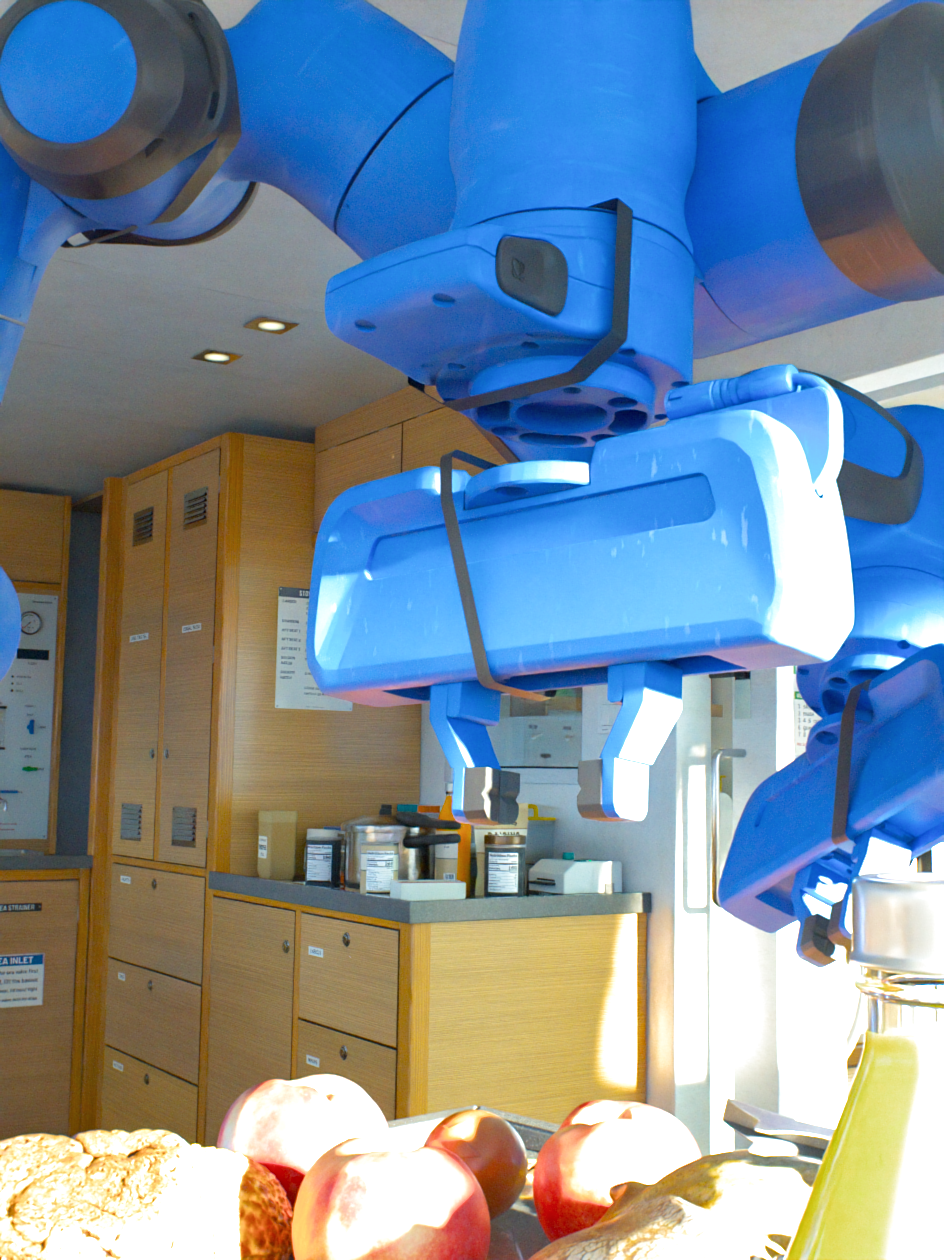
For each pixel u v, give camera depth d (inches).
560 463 18.90
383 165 29.97
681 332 19.66
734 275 21.82
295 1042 122.94
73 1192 21.25
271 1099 31.57
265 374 130.14
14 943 156.30
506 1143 32.55
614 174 19.50
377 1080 111.69
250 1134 31.09
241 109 30.42
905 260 20.34
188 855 143.86
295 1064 122.67
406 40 30.61
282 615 144.69
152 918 150.21
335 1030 117.95
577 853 129.61
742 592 17.08
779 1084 114.19
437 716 20.12
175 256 101.53
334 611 21.37
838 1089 138.97
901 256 20.30
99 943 161.21
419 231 30.30
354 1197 25.66
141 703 156.89
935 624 28.80
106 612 164.53
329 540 21.43
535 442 21.43
